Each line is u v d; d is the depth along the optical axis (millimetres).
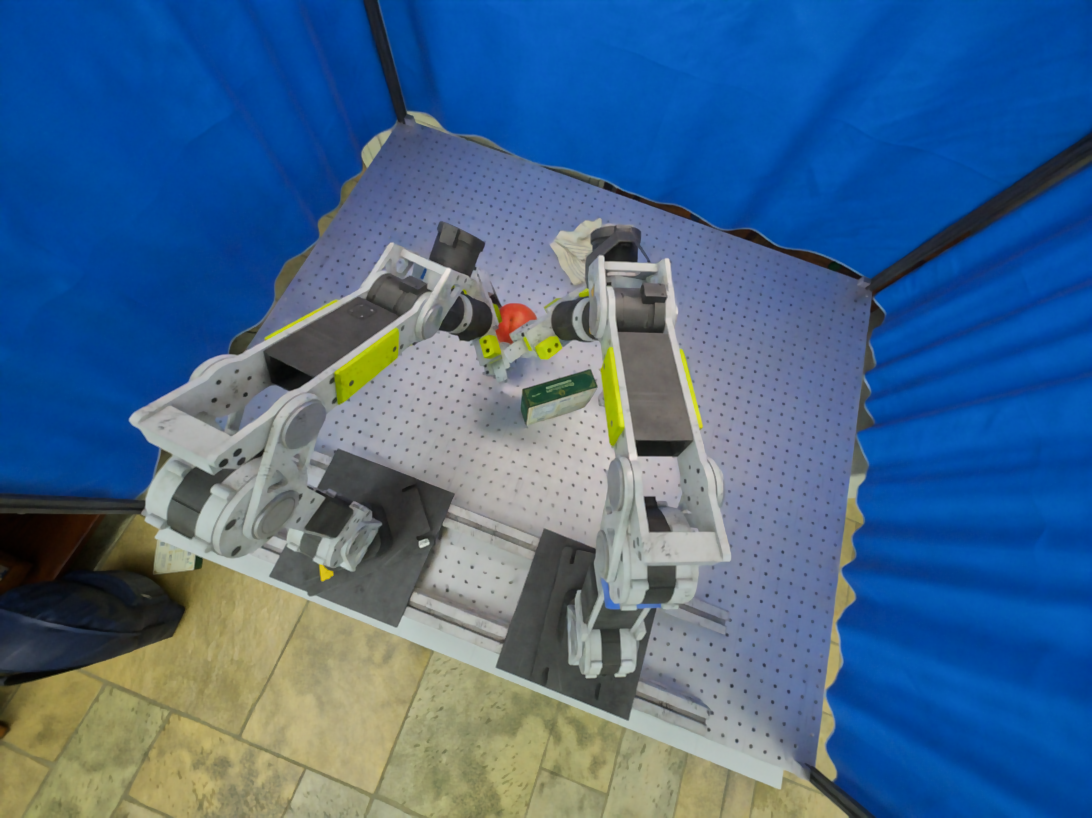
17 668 937
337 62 783
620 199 962
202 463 247
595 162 934
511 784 1241
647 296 370
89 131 460
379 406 769
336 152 849
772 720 665
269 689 1264
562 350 834
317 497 383
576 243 886
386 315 387
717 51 658
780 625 710
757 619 710
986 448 606
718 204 907
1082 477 479
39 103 417
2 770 1158
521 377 809
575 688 608
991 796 446
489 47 780
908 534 664
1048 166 624
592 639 471
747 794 1281
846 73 626
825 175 780
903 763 551
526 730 1285
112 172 494
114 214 515
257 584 1347
